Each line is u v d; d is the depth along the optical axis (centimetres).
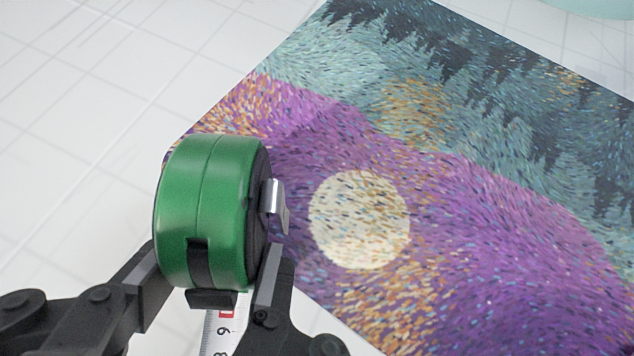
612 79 23.0
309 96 19.8
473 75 21.8
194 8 22.4
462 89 21.1
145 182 16.6
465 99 20.8
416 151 18.7
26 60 19.3
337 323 14.5
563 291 15.9
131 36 20.8
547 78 22.2
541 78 22.2
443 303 15.1
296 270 15.2
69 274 14.4
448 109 20.3
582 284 16.1
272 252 11.9
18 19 20.6
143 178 16.7
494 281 15.8
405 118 19.7
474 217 17.2
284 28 22.4
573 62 23.4
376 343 14.1
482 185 18.1
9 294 8.0
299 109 19.3
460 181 18.1
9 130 17.2
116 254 15.0
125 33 20.9
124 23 21.3
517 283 15.8
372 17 23.4
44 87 18.6
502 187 18.1
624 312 15.7
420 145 18.9
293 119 18.9
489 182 18.2
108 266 14.7
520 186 18.3
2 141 16.9
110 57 19.9
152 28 21.3
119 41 20.6
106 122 17.9
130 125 18.0
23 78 18.7
